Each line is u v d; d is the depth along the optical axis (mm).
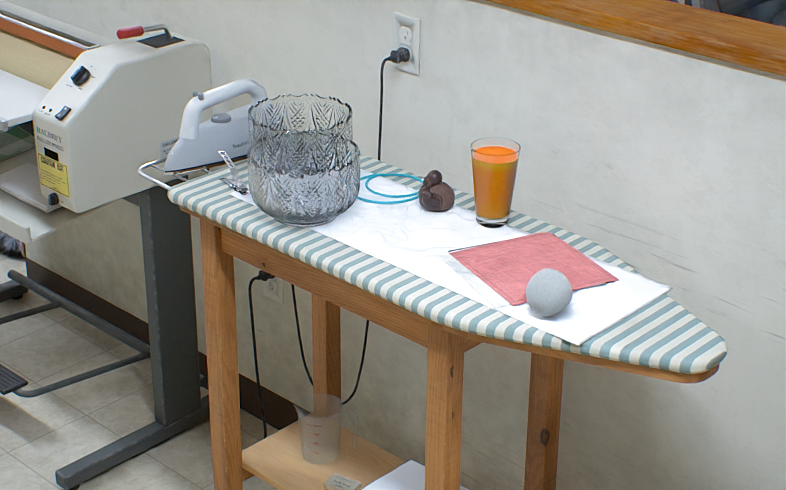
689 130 2420
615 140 2536
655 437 2687
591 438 2805
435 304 2279
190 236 3341
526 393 2894
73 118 2932
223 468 2907
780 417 2473
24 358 3861
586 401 2783
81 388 3723
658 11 2466
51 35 3173
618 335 2192
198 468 3399
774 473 2519
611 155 2553
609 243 2619
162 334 3369
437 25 2753
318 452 2915
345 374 3296
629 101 2489
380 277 2363
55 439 3508
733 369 2511
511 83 2666
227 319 2771
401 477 2829
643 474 2738
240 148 2854
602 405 2757
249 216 2580
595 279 2345
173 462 3421
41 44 3244
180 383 3464
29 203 3240
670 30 2373
